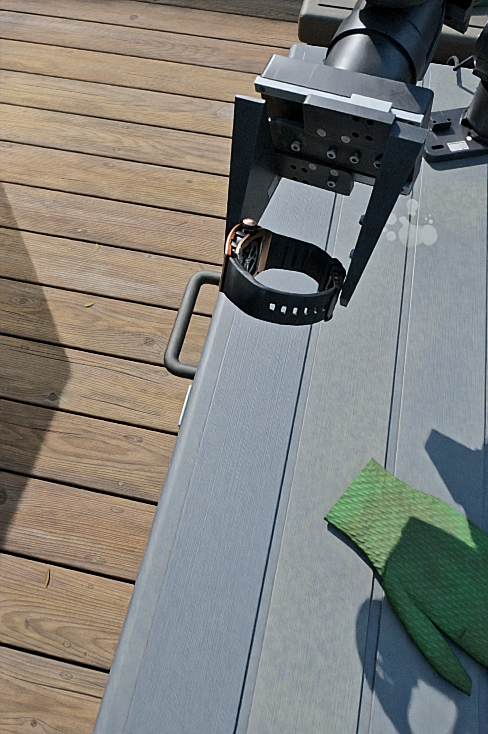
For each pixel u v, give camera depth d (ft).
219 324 1.807
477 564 1.415
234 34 5.676
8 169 4.748
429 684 1.330
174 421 3.685
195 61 5.460
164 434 3.642
